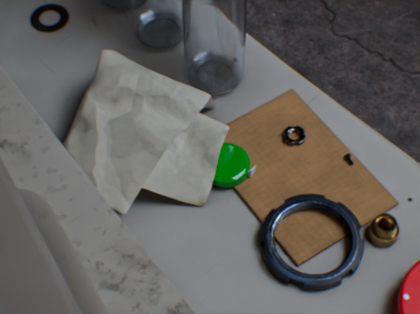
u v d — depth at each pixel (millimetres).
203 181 922
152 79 938
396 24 2492
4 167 593
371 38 2464
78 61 1042
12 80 1027
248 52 1046
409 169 949
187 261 890
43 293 536
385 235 884
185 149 936
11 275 543
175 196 918
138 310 801
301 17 2513
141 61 1041
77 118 946
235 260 890
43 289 537
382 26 2489
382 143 969
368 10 2524
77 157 929
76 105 1005
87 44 1057
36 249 553
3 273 544
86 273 746
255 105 1001
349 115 991
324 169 945
